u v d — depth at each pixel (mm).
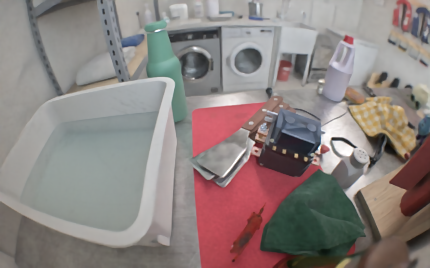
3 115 239
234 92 2226
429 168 124
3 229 130
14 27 225
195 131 451
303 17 2123
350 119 472
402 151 344
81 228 121
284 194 312
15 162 192
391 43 1546
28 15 277
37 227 203
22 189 194
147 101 371
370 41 1899
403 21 1221
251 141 395
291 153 300
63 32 531
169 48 368
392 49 1626
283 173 346
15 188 173
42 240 184
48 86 479
